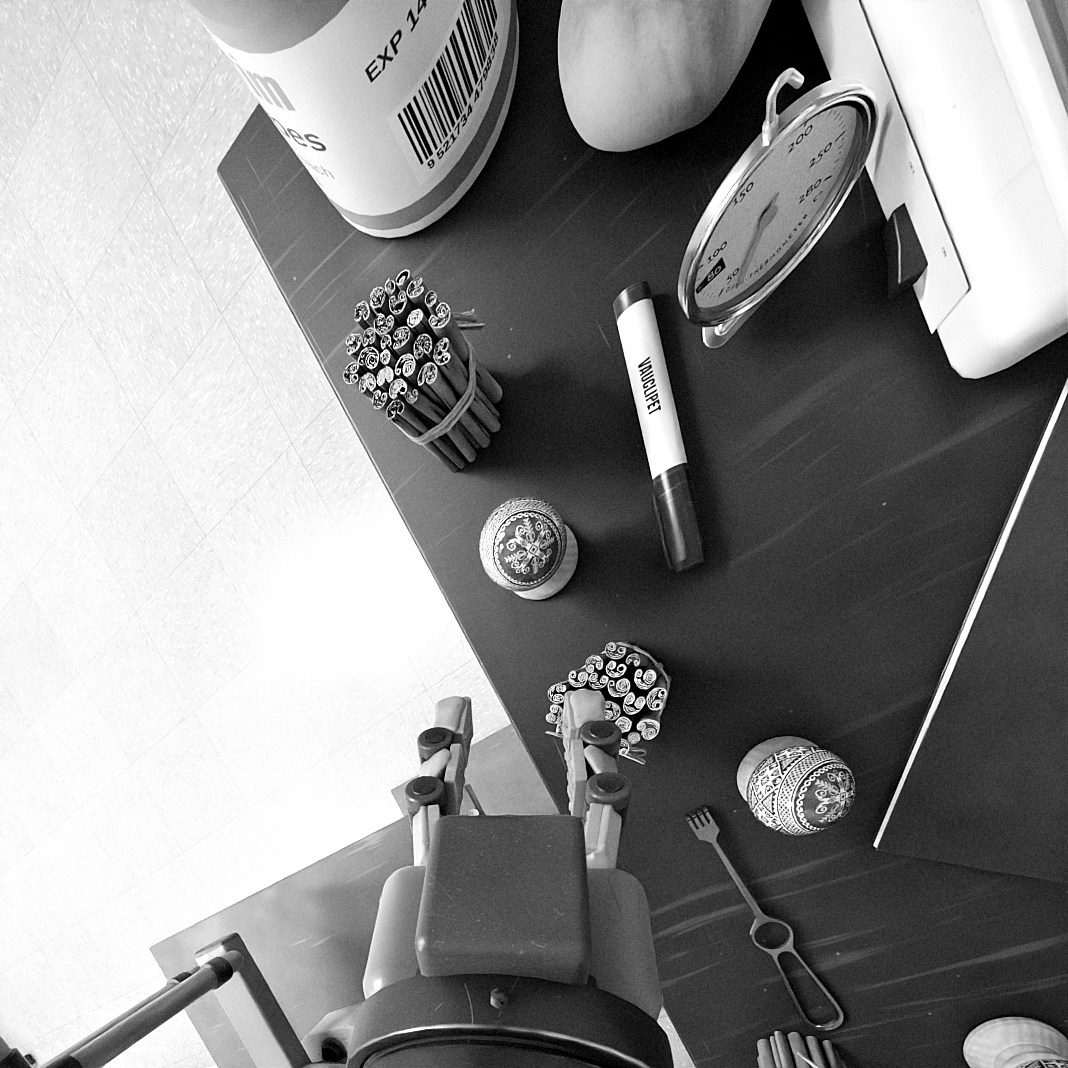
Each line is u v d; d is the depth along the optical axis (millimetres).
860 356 277
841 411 285
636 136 262
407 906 140
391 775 1435
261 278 1216
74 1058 356
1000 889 316
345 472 1264
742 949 377
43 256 1395
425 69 252
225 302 1259
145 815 1810
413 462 369
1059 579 266
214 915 612
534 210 309
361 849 516
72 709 1800
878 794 325
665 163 284
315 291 363
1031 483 261
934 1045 350
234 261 1227
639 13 228
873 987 354
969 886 321
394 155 281
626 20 230
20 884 2173
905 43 211
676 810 368
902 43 212
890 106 222
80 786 1888
